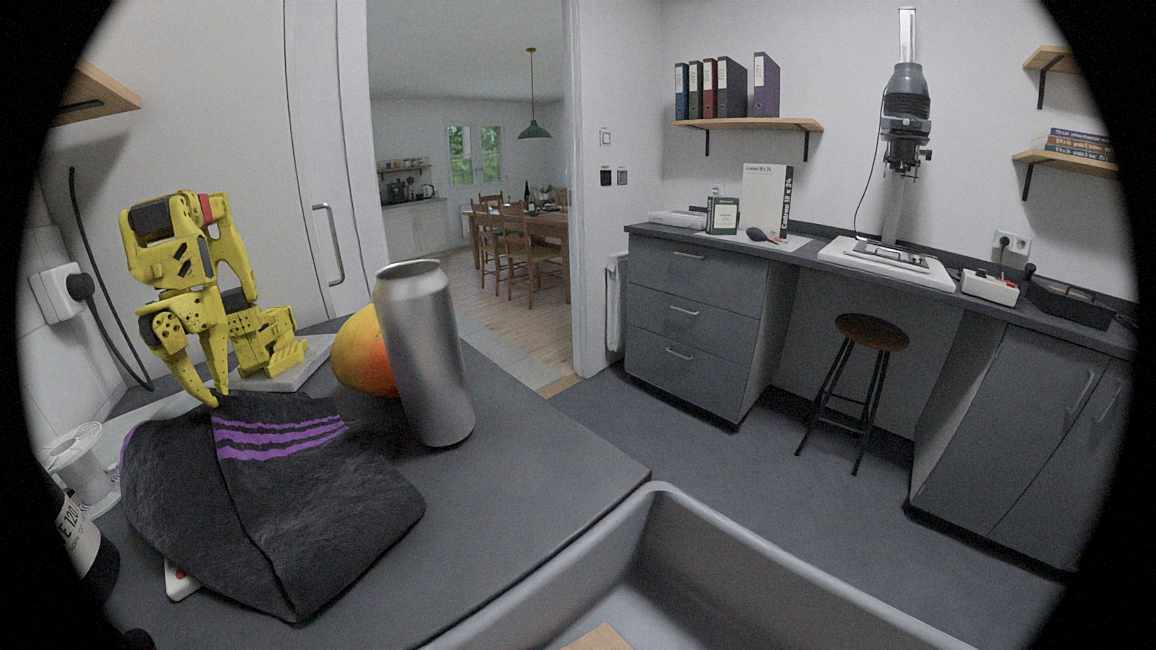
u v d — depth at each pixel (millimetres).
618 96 1600
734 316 1332
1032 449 563
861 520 986
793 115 1357
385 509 213
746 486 1243
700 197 1888
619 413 1737
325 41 736
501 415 353
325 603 157
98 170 254
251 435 229
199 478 176
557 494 259
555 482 271
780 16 1197
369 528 196
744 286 1264
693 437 1541
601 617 253
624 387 1947
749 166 1373
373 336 321
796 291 1630
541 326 2735
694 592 264
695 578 258
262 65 387
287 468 236
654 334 1681
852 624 148
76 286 223
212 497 176
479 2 1919
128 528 154
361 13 761
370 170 969
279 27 379
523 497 256
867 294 1354
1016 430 603
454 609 169
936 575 699
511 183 6113
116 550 128
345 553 174
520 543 217
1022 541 574
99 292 293
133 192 304
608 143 1638
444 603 172
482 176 5683
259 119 417
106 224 283
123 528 152
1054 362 504
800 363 1709
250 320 331
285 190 489
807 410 1630
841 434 1429
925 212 1060
